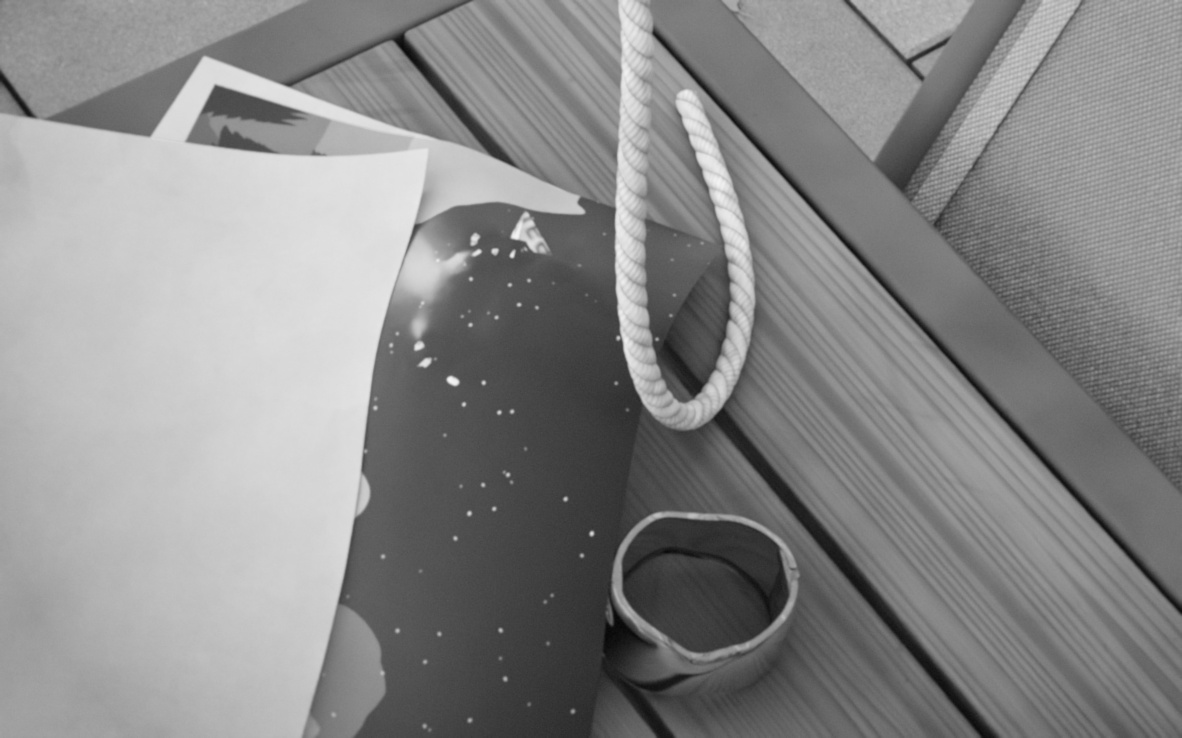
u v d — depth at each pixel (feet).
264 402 2.837
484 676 2.666
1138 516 2.959
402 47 3.268
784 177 3.209
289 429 2.812
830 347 3.039
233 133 3.093
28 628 2.641
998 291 3.394
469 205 2.977
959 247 3.427
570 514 2.694
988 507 2.934
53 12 6.211
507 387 2.758
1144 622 2.872
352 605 2.714
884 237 3.156
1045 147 3.290
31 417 2.804
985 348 3.074
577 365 2.760
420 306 2.841
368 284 2.900
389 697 2.664
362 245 2.953
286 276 2.946
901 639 2.848
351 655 2.683
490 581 2.702
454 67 3.217
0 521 2.719
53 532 2.721
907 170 3.455
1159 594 2.898
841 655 2.787
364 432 2.784
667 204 3.134
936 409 3.007
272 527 2.753
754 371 3.000
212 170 3.046
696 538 2.788
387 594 2.719
